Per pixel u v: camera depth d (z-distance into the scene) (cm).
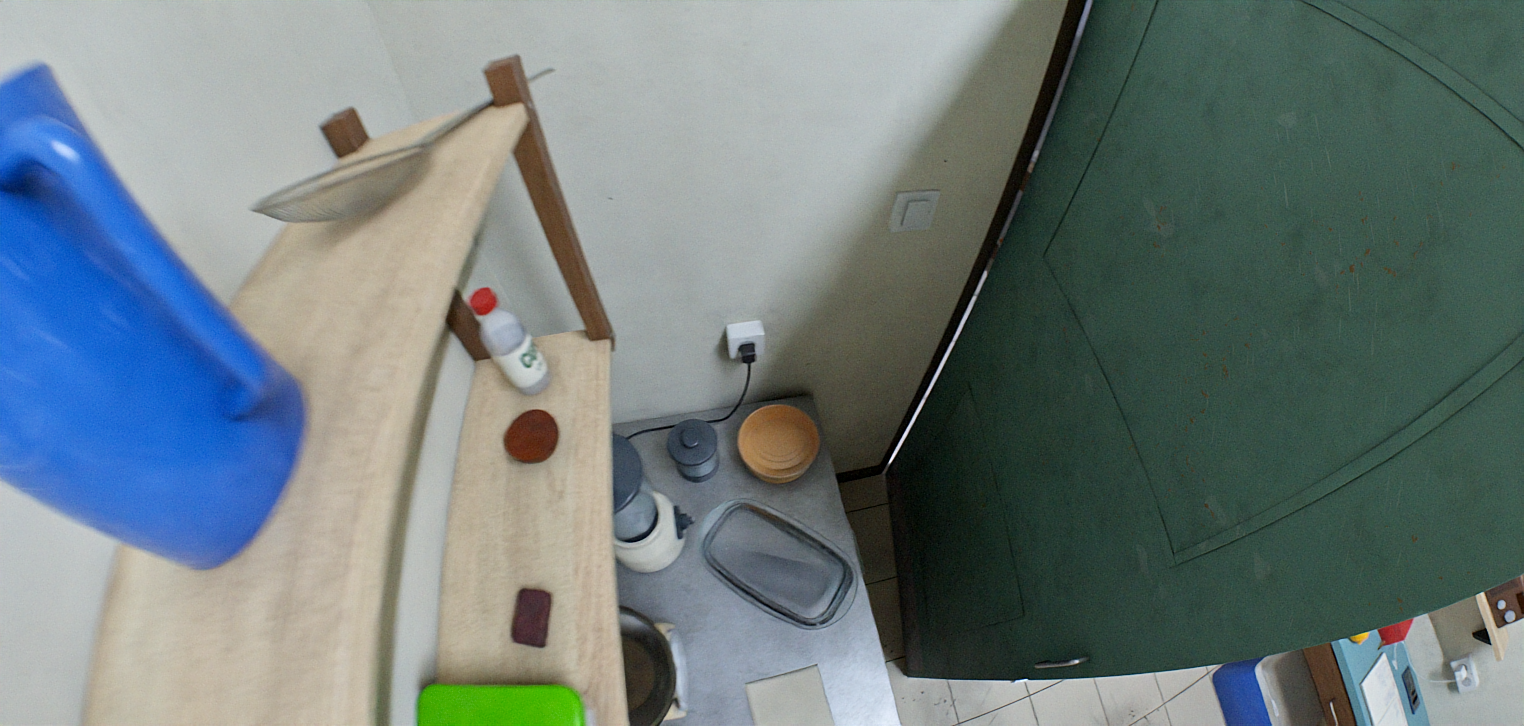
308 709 9.1
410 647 35.1
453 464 52.4
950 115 63.6
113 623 8.3
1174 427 43.3
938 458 125.6
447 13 39.4
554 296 79.6
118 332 6.6
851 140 65.4
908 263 89.4
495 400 57.8
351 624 11.3
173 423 8.7
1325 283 23.4
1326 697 63.4
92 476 5.9
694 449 95.1
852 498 180.9
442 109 48.5
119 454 6.7
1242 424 33.3
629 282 80.7
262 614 10.6
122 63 10.1
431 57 42.8
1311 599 22.1
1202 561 36.5
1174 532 41.6
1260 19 23.7
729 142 62.7
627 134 58.6
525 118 36.5
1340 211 20.9
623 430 111.2
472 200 26.1
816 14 49.3
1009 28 52.1
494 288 72.5
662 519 82.5
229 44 18.5
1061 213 65.5
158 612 9.4
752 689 76.2
